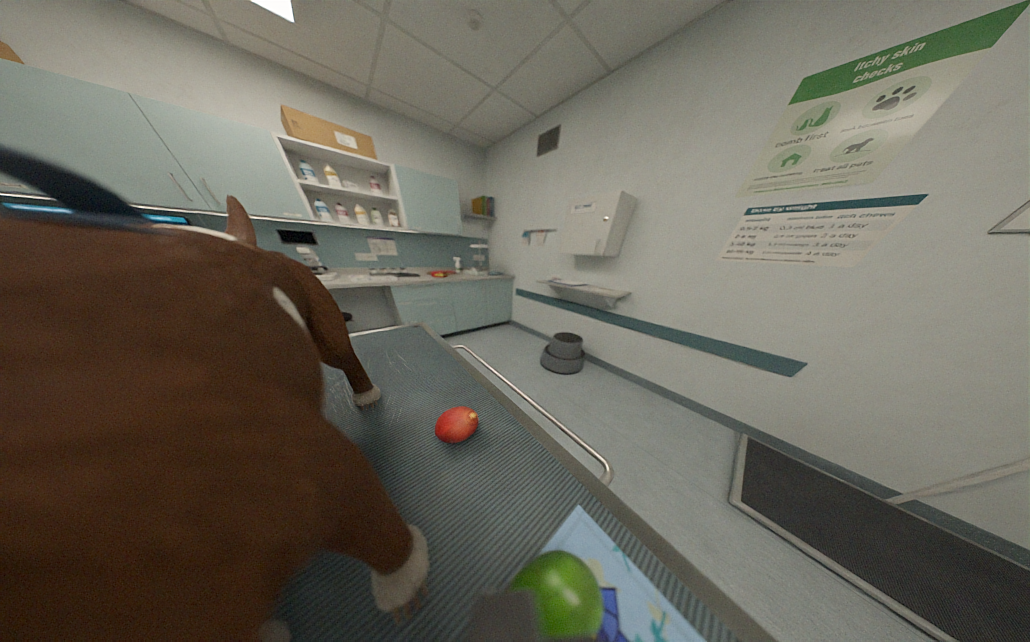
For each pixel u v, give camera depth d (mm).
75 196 111
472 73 1150
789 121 760
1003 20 504
